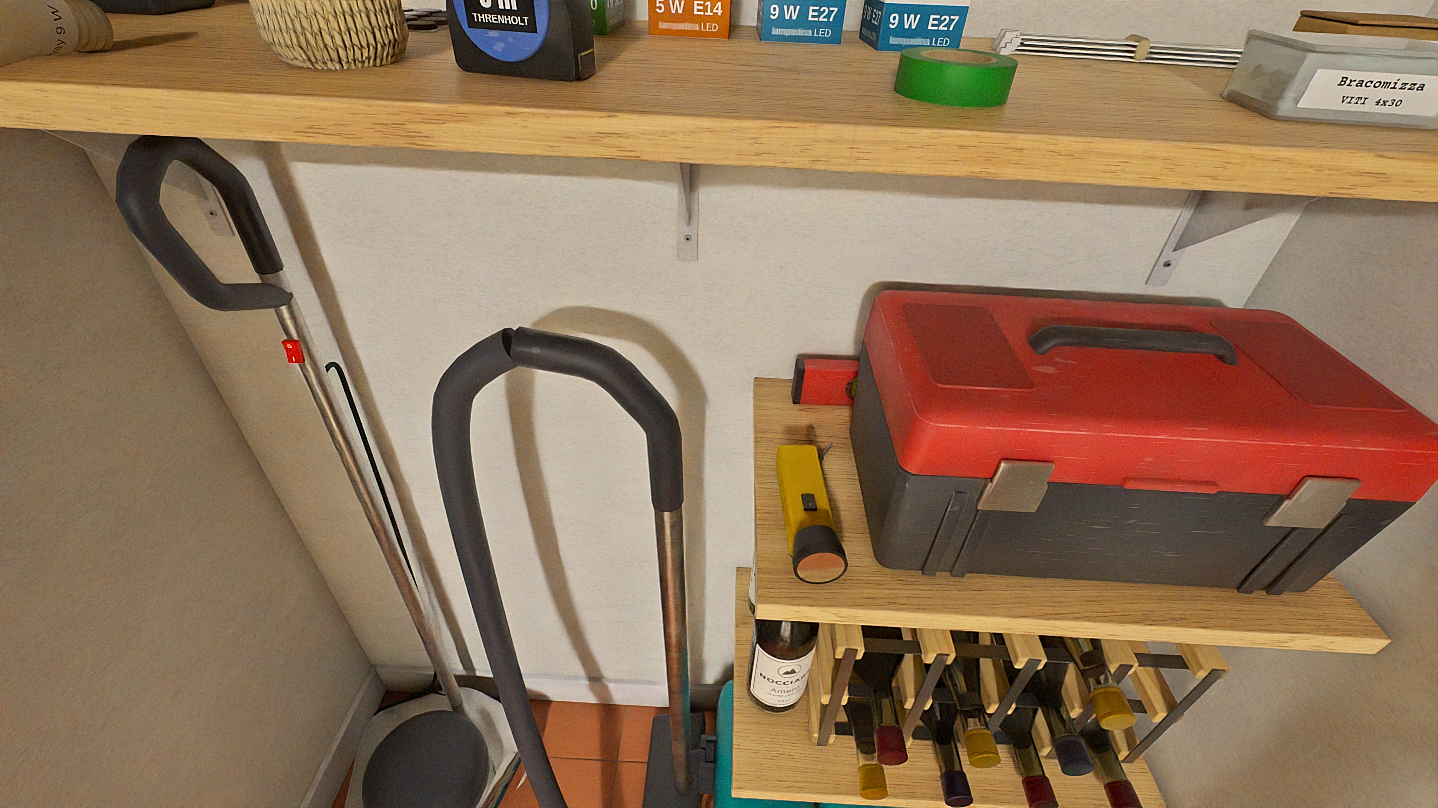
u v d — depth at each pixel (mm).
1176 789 759
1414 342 524
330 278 724
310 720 1066
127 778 731
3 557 591
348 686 1174
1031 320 560
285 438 882
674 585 749
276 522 957
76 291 644
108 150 558
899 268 689
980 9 540
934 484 481
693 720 1226
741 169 630
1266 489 470
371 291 732
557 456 882
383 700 1278
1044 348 511
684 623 810
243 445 882
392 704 1261
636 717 1271
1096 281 689
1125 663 664
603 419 838
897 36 459
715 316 735
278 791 995
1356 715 554
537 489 925
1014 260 678
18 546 603
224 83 307
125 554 713
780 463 621
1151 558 529
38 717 629
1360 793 548
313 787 1074
